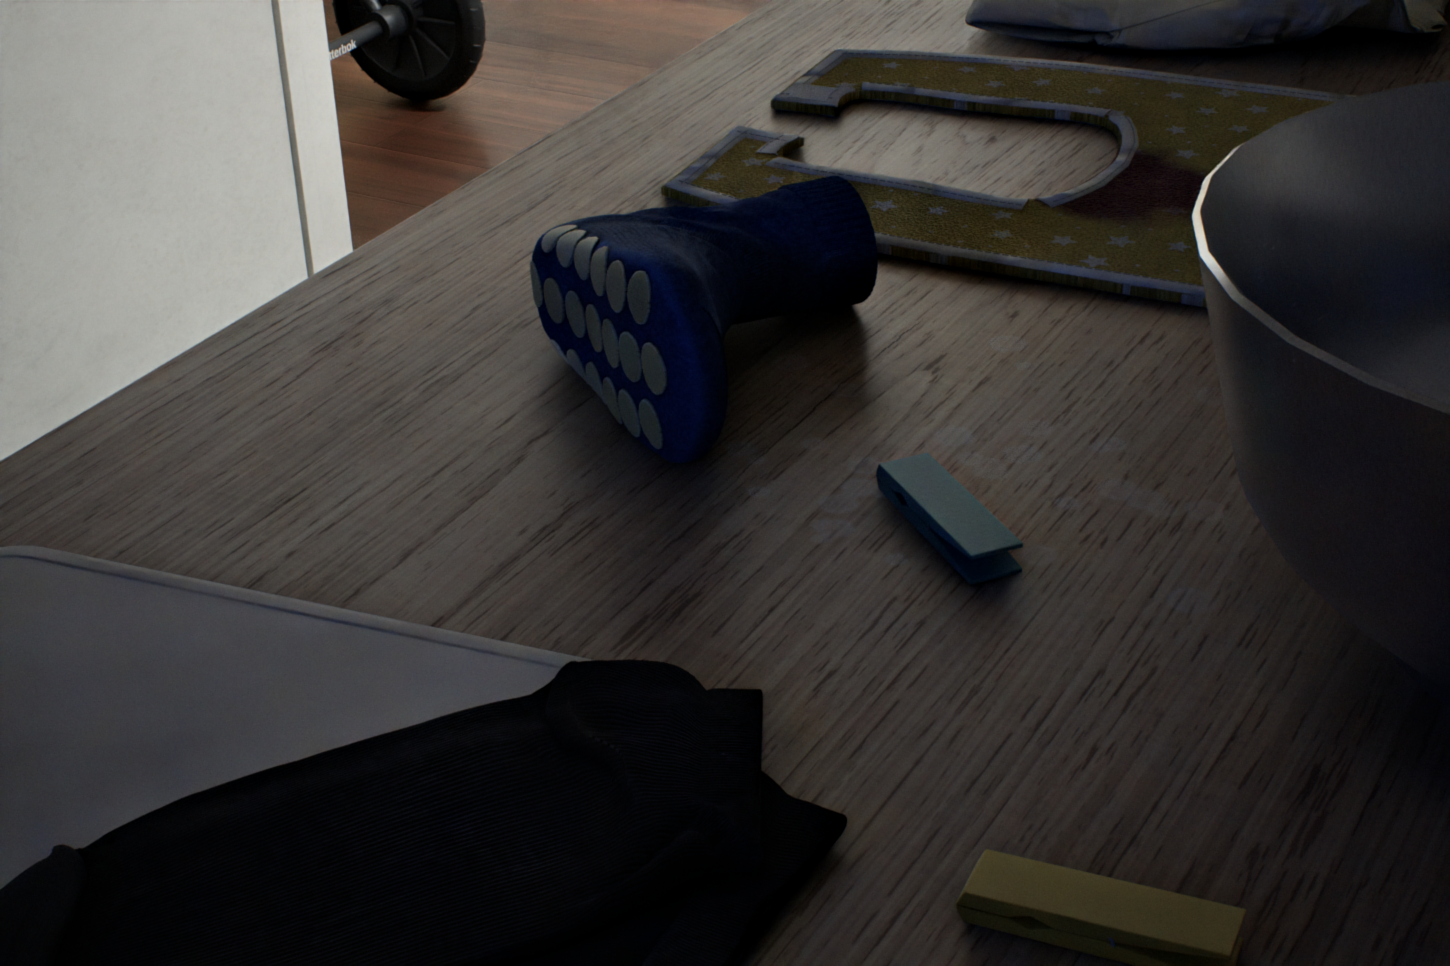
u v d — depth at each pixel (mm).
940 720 561
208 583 624
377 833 515
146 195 2579
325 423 708
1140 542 632
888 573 621
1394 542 494
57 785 546
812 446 686
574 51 3765
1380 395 472
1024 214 824
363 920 489
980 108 925
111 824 532
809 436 691
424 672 583
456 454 688
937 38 1010
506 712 560
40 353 2497
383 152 3390
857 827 525
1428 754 543
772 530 643
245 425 708
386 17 3443
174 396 727
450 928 485
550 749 541
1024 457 676
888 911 500
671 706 550
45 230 2460
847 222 743
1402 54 973
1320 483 507
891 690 573
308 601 614
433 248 824
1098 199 834
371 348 753
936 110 932
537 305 739
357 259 817
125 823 532
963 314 763
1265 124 895
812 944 491
